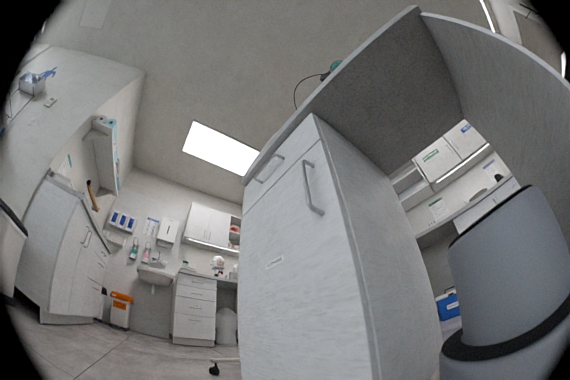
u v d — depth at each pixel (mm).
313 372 225
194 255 2561
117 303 1279
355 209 352
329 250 303
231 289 2620
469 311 182
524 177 253
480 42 143
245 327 429
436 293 1588
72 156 697
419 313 330
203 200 3162
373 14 1166
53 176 470
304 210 394
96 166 1172
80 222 641
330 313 254
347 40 1454
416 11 242
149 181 2562
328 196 349
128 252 1849
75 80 619
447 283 1526
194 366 762
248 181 750
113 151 1128
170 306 1918
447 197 1838
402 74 415
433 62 362
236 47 1445
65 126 554
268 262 441
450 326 845
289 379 251
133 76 1210
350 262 262
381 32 321
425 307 373
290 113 2196
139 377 345
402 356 212
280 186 517
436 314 418
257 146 2570
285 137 596
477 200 1131
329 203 340
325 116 541
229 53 1486
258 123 2269
